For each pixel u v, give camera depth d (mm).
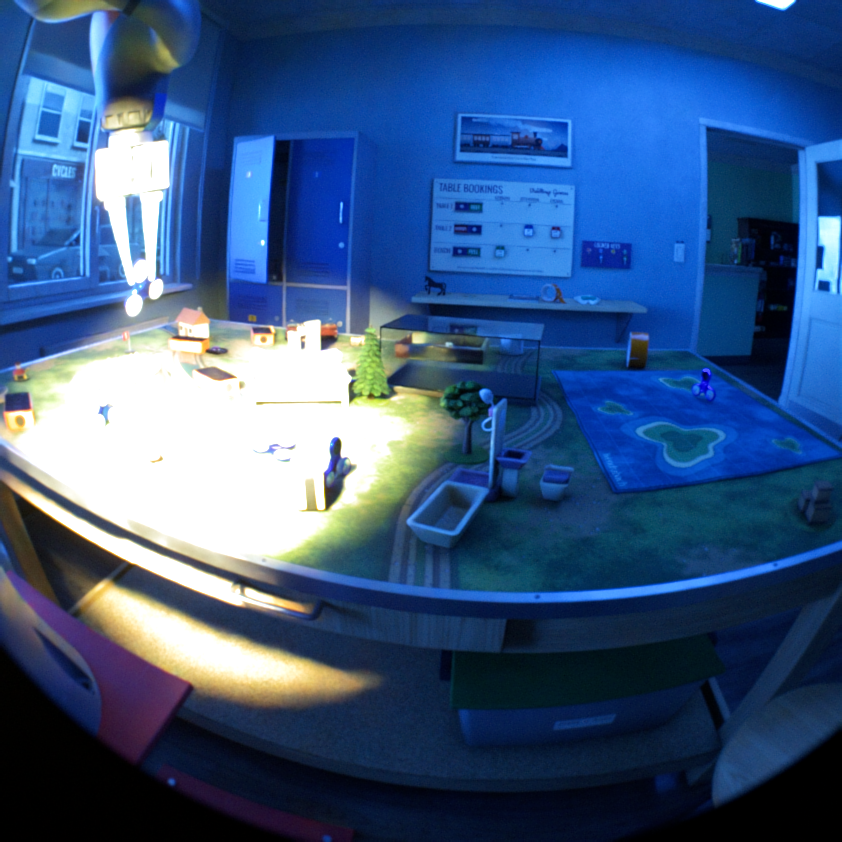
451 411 715
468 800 524
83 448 529
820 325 2648
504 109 2966
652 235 2951
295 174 2621
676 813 234
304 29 2999
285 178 3072
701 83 2854
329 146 2598
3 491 558
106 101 425
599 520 536
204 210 2922
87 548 1167
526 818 456
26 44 1148
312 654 842
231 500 516
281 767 552
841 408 2291
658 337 2987
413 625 438
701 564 409
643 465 687
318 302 2654
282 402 912
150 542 460
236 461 627
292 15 2877
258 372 915
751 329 4743
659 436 803
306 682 735
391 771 500
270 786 477
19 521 581
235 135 3098
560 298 2758
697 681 534
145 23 402
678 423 862
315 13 2887
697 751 468
